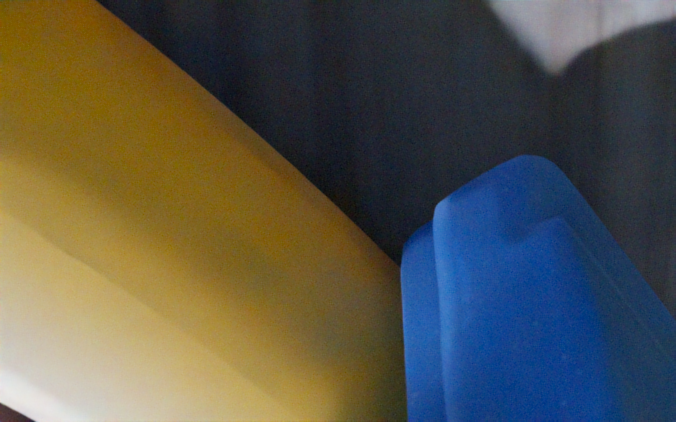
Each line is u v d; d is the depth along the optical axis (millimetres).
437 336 107
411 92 138
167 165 105
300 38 134
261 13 132
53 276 98
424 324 109
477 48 135
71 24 104
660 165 145
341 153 142
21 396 99
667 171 145
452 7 132
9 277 96
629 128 142
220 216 107
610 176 145
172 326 103
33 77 98
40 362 98
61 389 99
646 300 128
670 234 150
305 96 137
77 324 99
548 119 141
